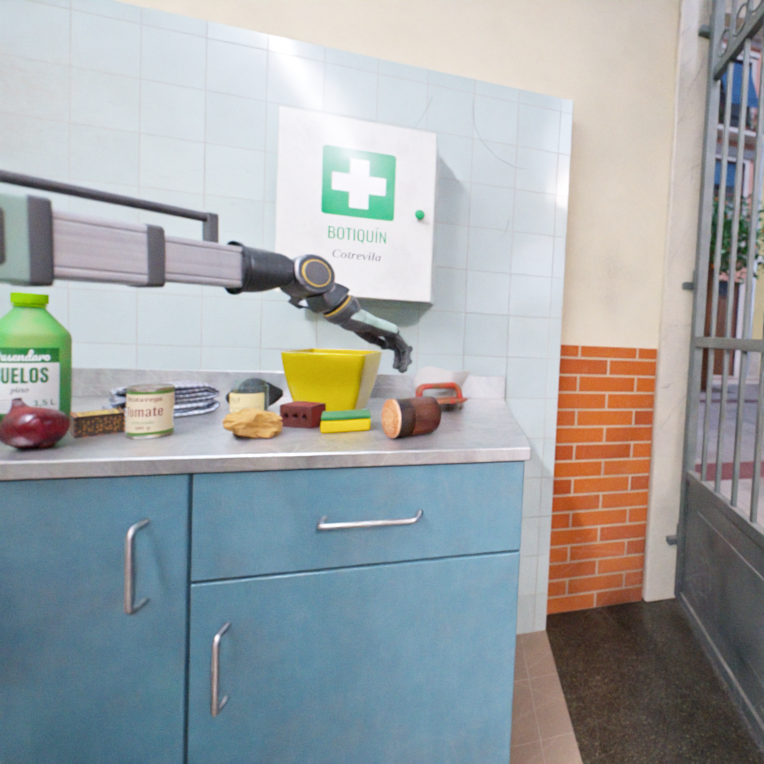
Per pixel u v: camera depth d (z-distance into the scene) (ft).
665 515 5.585
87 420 2.480
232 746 2.392
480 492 2.719
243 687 2.393
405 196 3.777
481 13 4.692
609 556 5.425
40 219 1.364
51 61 3.454
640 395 5.432
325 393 3.279
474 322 4.527
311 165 3.556
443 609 2.690
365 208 3.688
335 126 3.591
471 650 2.756
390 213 3.748
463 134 4.396
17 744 2.120
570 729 3.722
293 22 4.192
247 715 2.406
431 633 2.677
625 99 5.226
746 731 3.802
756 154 4.140
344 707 2.552
